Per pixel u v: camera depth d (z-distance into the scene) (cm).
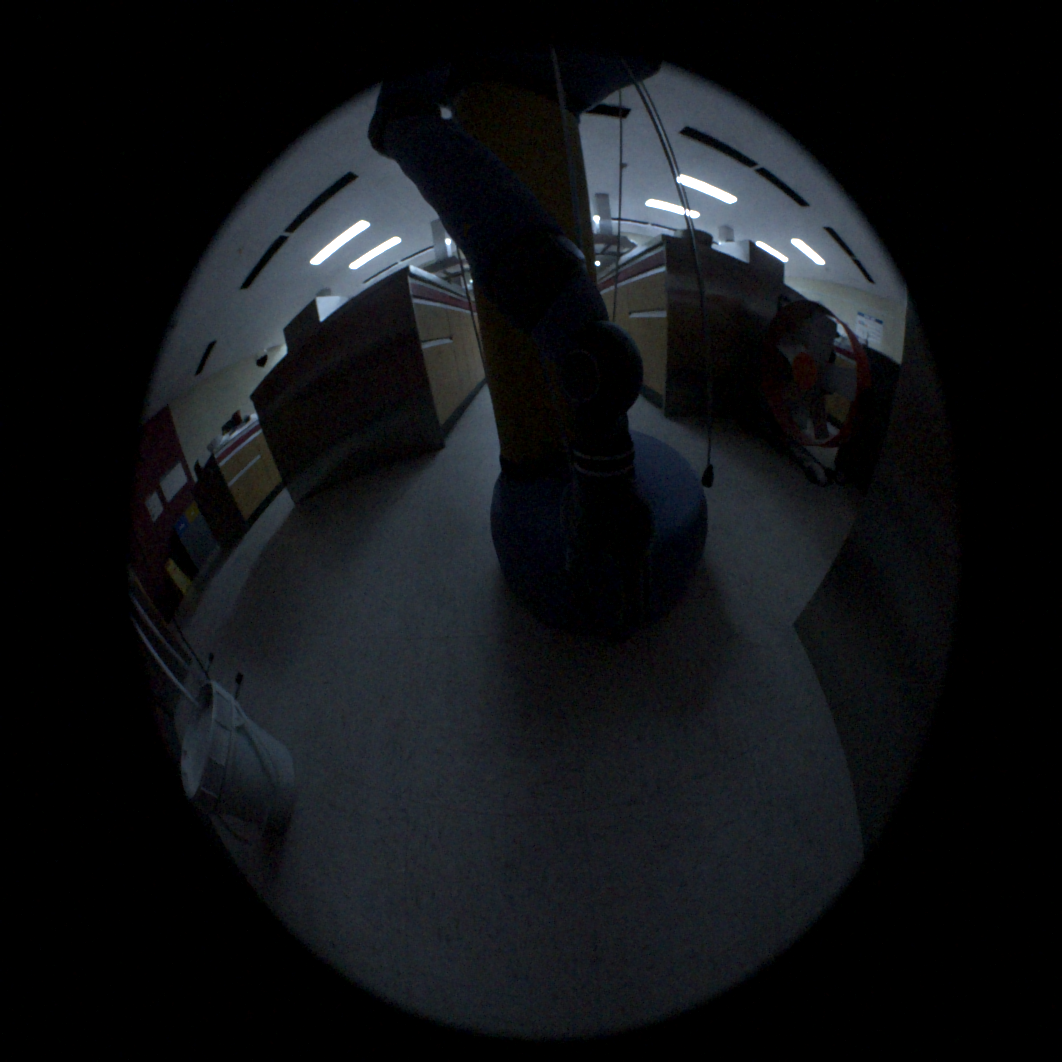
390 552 73.9
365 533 84.7
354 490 119.1
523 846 23.8
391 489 107.5
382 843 21.3
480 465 106.6
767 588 46.1
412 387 109.6
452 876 19.7
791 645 35.1
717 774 25.6
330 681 42.8
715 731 30.5
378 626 54.0
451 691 42.5
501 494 52.3
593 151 113.9
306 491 132.3
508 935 13.1
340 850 17.6
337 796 25.1
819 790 14.2
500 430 51.1
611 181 175.1
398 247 258.4
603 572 38.7
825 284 163.7
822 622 28.5
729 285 77.9
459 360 159.9
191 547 112.3
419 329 95.0
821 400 56.4
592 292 14.7
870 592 16.6
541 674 43.7
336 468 127.7
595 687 40.7
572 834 24.7
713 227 231.1
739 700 32.5
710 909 10.5
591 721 36.7
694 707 34.4
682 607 48.4
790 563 48.9
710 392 34.6
